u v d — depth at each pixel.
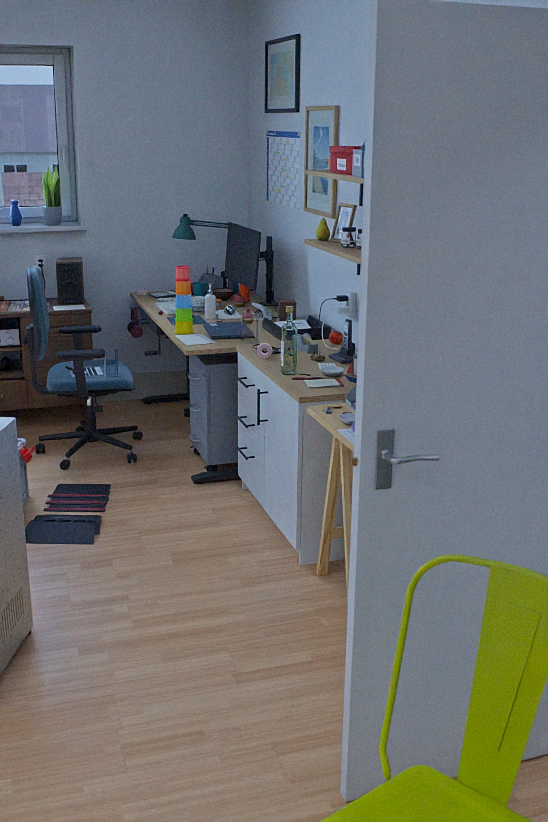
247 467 4.413
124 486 4.633
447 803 1.845
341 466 3.382
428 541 2.300
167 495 4.528
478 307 2.145
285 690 2.985
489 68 1.977
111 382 4.787
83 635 3.291
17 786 2.530
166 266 5.882
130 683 3.013
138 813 2.438
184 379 6.132
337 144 4.424
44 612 3.441
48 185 5.522
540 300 2.192
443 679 2.452
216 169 5.795
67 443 5.236
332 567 3.815
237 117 5.738
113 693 2.958
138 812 2.442
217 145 5.752
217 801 2.487
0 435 2.943
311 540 3.810
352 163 3.783
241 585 3.661
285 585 3.664
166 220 5.794
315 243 4.181
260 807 2.466
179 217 5.814
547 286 2.187
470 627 2.427
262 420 4.013
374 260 2.028
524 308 2.185
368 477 2.190
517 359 2.222
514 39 1.975
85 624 3.363
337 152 3.900
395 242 2.031
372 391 2.124
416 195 2.013
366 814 1.813
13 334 5.316
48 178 5.517
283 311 4.931
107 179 5.607
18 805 2.458
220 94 5.664
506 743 1.847
